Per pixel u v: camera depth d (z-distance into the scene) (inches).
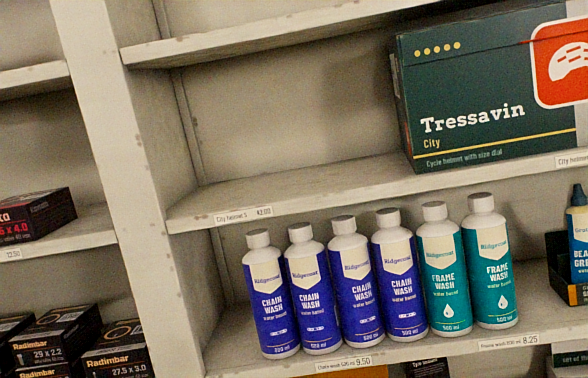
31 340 33.79
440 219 30.62
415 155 29.70
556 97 28.48
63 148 40.99
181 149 38.42
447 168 29.74
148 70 34.92
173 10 38.20
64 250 31.39
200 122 39.89
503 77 28.43
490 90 28.63
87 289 43.55
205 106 39.60
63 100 40.15
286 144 39.86
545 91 28.45
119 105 29.09
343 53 38.13
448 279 30.77
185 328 31.89
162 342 32.19
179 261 34.54
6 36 39.34
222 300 41.90
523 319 32.31
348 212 40.77
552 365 40.20
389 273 31.14
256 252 32.09
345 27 31.75
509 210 39.97
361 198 29.60
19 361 34.23
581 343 39.15
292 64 38.52
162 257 30.95
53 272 43.39
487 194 30.89
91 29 28.27
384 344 32.39
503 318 31.32
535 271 38.46
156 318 31.86
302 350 33.54
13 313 44.44
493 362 42.83
